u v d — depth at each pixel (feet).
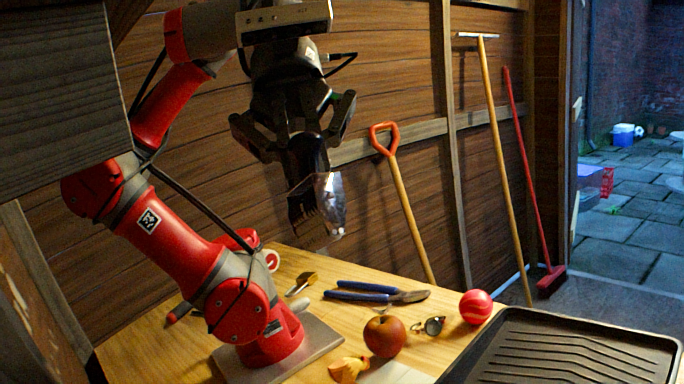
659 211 12.402
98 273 1.799
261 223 3.237
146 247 1.005
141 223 0.956
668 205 12.954
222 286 1.253
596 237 10.465
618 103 21.322
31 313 0.934
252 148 0.921
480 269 7.219
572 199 8.823
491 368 1.795
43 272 1.318
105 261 1.841
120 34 0.508
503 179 6.133
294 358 1.880
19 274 0.984
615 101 20.843
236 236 1.470
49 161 0.334
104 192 0.781
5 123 0.242
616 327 1.946
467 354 1.753
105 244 1.815
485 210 6.884
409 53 4.277
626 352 1.865
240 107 2.637
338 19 3.199
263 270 1.593
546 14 6.057
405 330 1.996
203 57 0.949
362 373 1.883
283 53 0.899
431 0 4.219
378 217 4.722
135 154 0.967
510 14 5.742
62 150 0.353
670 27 22.301
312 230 0.942
